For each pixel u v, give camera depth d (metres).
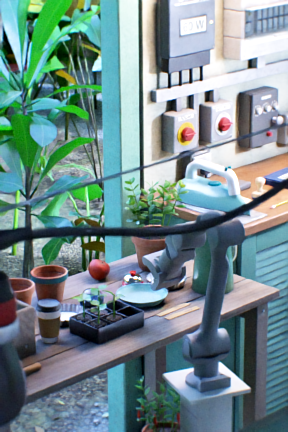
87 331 3.331
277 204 4.070
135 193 3.824
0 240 0.954
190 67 4.128
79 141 5.504
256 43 4.279
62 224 5.682
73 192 6.724
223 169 3.974
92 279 3.755
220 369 3.308
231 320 4.022
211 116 4.243
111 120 4.073
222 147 4.408
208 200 4.009
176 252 3.246
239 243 3.007
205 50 4.144
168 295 3.631
